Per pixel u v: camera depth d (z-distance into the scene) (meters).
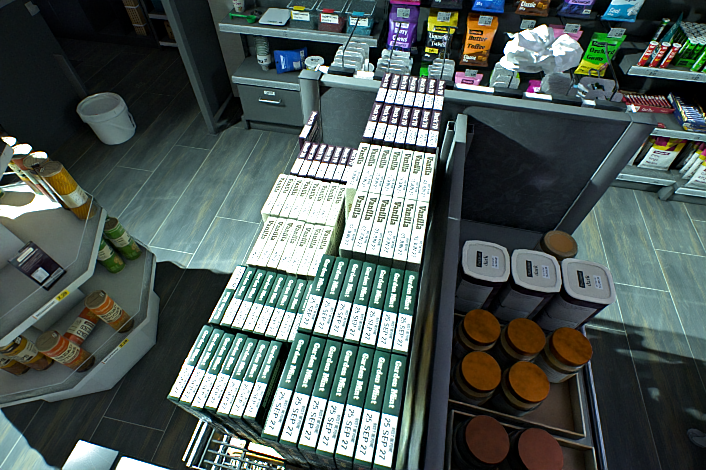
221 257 2.203
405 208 0.405
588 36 2.218
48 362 1.446
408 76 0.570
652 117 0.640
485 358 0.593
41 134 2.622
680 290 2.090
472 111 0.689
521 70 0.689
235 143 2.844
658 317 1.989
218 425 0.440
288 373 0.296
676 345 1.895
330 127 0.791
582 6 1.846
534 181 0.781
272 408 0.280
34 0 3.520
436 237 0.661
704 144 2.306
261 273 0.475
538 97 0.694
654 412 1.701
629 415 1.692
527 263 0.651
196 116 3.051
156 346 1.871
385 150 0.464
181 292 2.059
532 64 0.676
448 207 0.558
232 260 2.191
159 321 1.953
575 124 0.664
